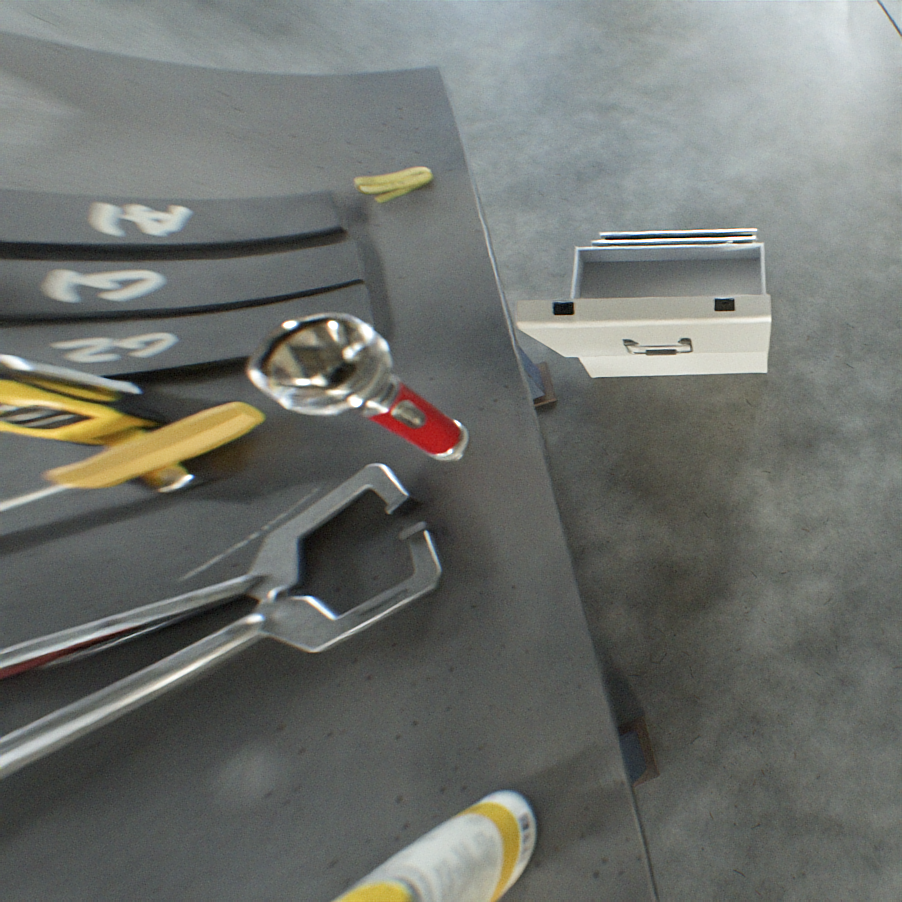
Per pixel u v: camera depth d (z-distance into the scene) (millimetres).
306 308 638
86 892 471
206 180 707
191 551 547
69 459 580
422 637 515
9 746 481
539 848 457
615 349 1206
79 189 690
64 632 511
